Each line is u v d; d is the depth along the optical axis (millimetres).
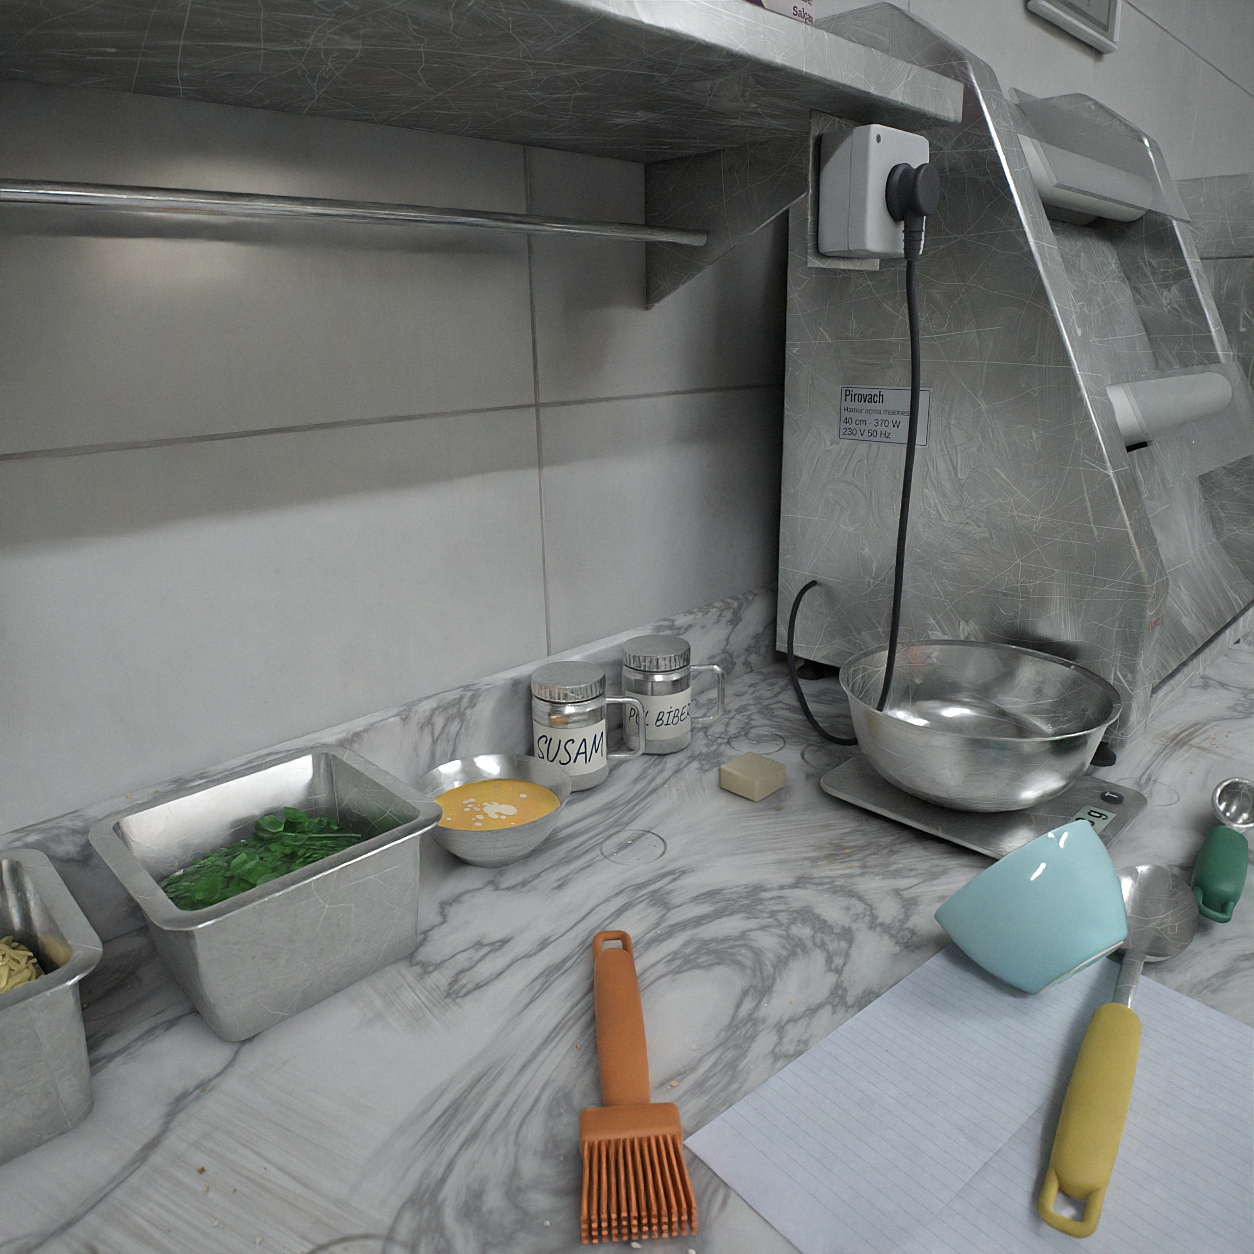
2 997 404
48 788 589
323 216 561
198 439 611
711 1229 399
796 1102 466
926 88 635
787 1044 506
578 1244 394
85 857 584
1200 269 1069
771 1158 433
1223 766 809
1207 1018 511
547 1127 455
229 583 646
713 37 484
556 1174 429
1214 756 828
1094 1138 414
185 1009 539
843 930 602
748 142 739
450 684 804
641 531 932
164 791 615
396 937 572
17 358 526
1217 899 591
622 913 626
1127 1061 452
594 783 795
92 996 550
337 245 648
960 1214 401
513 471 802
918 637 902
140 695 619
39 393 538
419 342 711
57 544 563
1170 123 1743
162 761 639
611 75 536
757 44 508
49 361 538
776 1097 469
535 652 866
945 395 823
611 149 759
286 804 637
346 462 690
